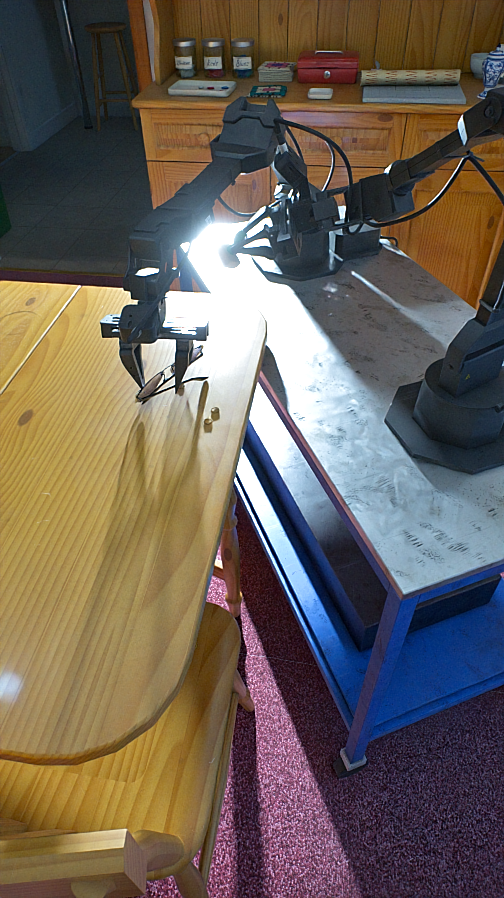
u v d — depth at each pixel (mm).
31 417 861
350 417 898
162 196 1987
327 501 1280
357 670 1103
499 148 1728
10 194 3543
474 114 603
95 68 4193
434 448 831
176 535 697
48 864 339
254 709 1270
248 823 1114
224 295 1115
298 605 1225
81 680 570
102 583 650
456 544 720
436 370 846
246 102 920
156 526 708
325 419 896
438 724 1239
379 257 1288
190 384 912
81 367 951
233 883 1047
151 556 676
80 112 4787
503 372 839
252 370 936
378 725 1045
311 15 1897
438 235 1935
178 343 805
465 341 747
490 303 716
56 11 4328
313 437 867
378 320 1099
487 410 786
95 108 4748
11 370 948
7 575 660
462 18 1842
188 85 1879
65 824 738
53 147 4201
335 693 1089
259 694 1293
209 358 963
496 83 1670
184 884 827
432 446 834
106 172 3792
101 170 3823
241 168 886
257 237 894
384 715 1042
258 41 1970
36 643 599
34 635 606
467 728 1232
